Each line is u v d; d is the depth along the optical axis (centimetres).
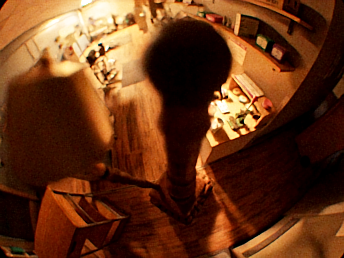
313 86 57.8
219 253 97.0
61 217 50.7
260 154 155.8
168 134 20.3
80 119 11.6
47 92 7.7
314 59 31.4
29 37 115.2
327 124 81.0
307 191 106.6
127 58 330.5
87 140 12.6
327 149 80.1
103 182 158.0
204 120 19.2
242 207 124.7
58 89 8.7
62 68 9.9
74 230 47.1
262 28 57.8
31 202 111.7
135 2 465.3
